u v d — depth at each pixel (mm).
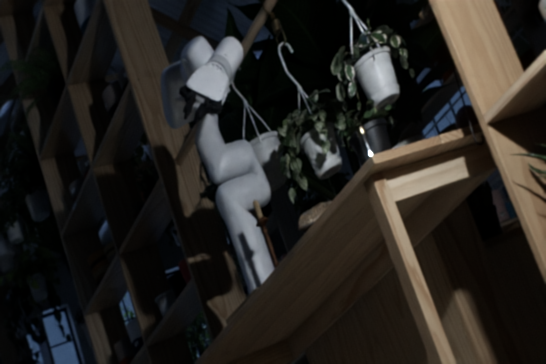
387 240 2175
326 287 2970
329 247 2570
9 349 5921
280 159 2844
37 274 5384
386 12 4045
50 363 6476
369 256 2885
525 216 2089
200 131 2985
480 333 2673
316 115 2761
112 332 4553
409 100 4465
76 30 4371
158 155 3616
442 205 2577
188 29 7039
